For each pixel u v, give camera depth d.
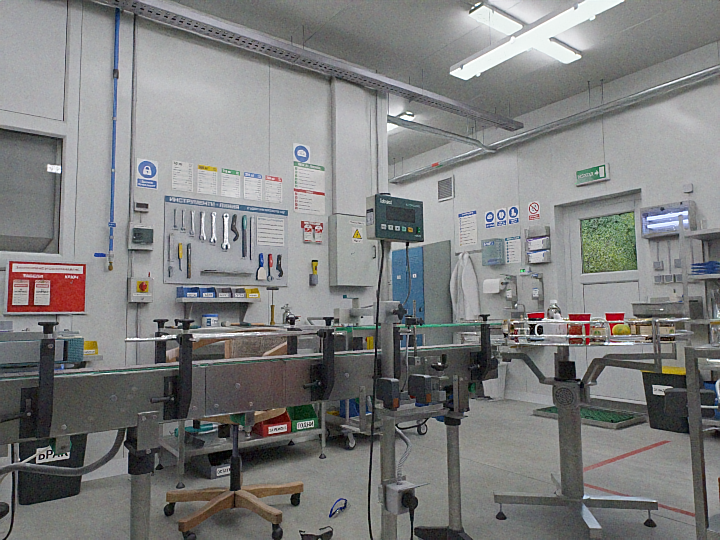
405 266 6.521
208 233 3.613
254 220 3.830
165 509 2.486
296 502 2.594
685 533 2.231
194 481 3.017
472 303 6.095
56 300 3.036
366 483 2.942
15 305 2.915
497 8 3.734
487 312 6.055
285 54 3.905
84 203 3.174
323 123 4.281
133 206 3.320
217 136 3.720
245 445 3.151
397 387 1.440
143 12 3.342
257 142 3.907
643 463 3.257
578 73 4.772
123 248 3.287
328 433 3.982
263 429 3.259
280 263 3.907
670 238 4.453
